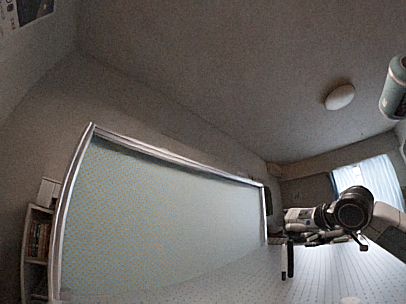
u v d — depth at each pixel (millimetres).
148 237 369
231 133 2265
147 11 636
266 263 515
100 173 330
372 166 1806
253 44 908
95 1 442
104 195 319
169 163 536
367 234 101
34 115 457
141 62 1063
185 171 583
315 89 1230
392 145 1440
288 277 339
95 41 749
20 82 310
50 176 500
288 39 801
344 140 2209
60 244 166
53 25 327
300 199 3167
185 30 820
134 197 388
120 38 796
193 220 524
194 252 465
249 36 845
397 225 61
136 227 355
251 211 883
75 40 654
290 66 1042
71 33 546
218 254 545
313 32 676
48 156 514
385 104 205
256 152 2949
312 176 3117
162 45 929
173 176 530
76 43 694
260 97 1486
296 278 316
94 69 877
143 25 736
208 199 627
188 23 766
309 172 3092
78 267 183
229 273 451
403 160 1211
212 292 308
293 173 3454
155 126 1264
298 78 1151
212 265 496
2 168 245
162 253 377
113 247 279
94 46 790
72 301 112
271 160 3398
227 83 1337
